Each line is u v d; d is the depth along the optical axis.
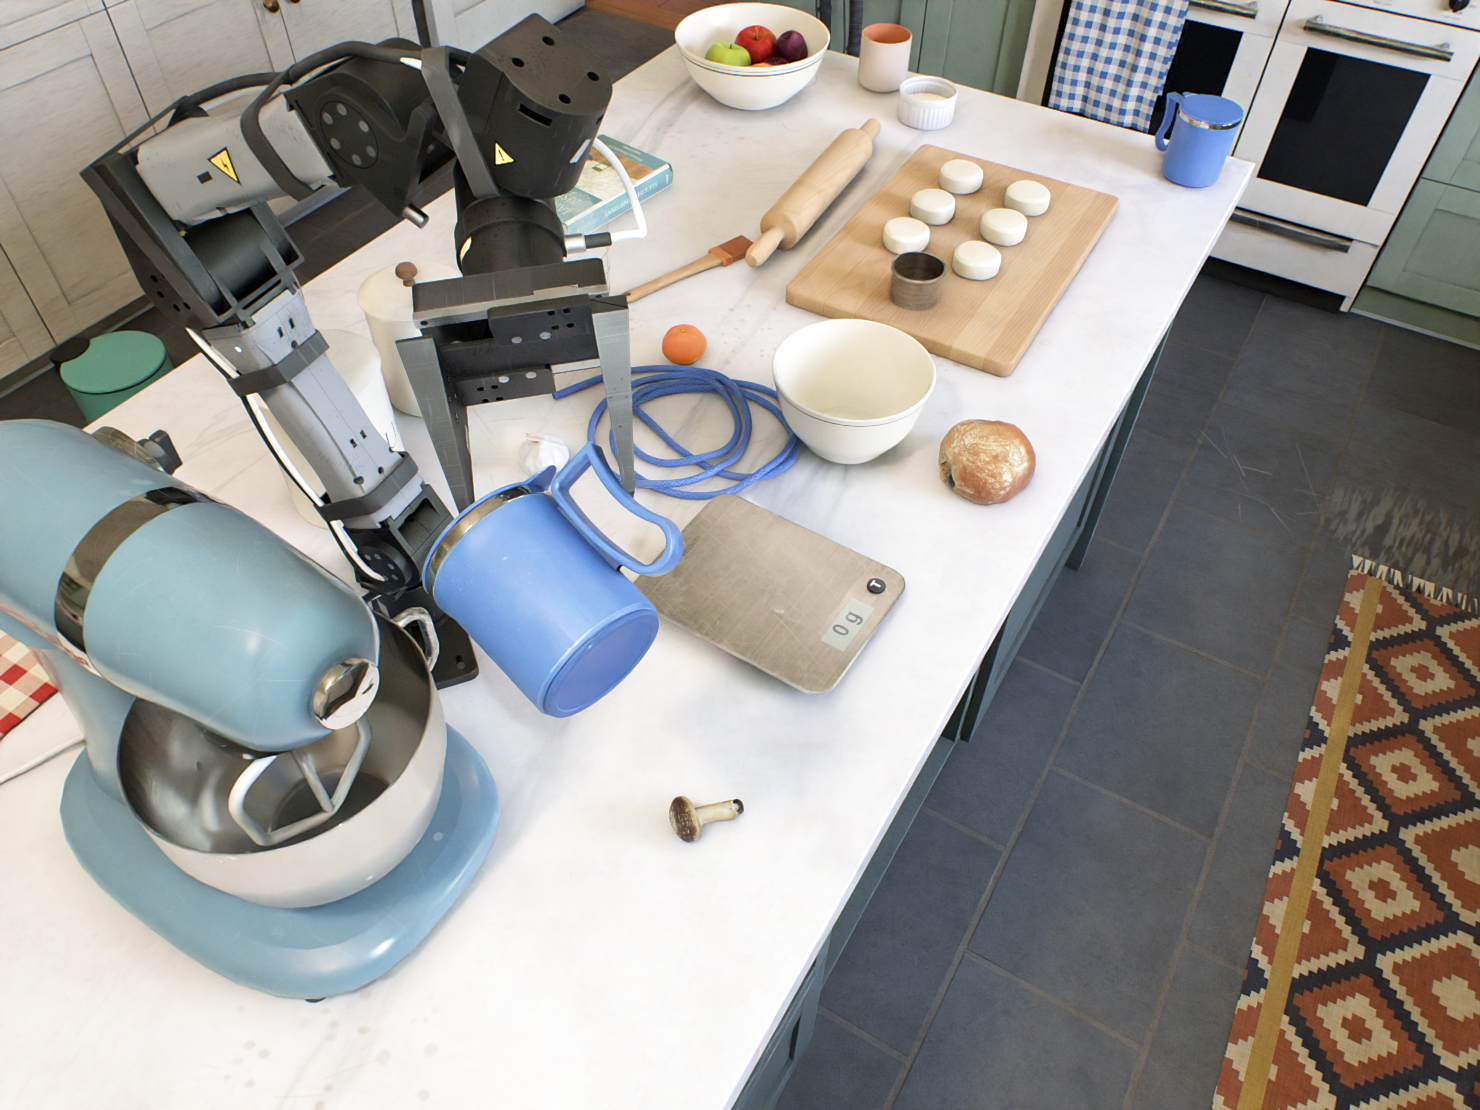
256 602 0.585
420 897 0.797
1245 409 2.652
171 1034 0.762
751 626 0.992
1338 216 2.696
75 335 2.707
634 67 3.863
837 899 0.837
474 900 0.831
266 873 0.667
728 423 1.207
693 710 0.951
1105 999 1.690
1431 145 2.495
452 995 0.783
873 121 1.604
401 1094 0.738
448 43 3.640
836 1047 1.635
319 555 1.065
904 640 1.007
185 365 1.259
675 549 0.558
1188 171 1.550
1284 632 2.186
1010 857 1.847
